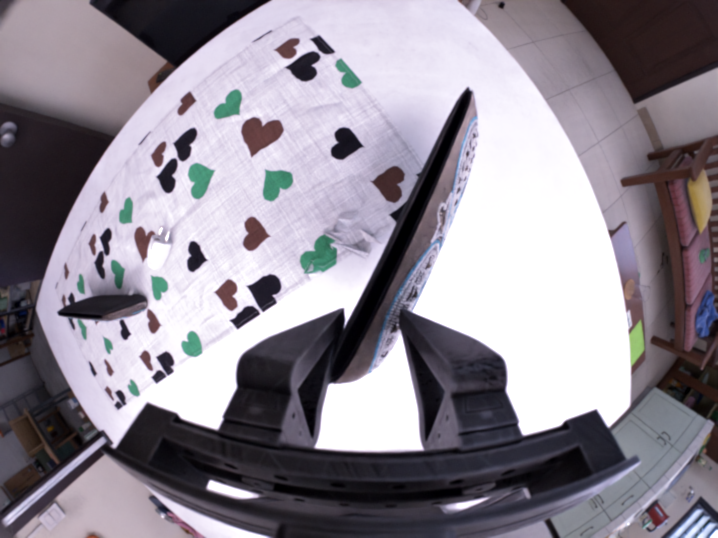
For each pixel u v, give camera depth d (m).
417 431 0.351
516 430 0.051
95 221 0.344
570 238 0.296
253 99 0.298
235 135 0.308
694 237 0.645
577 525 0.726
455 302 0.320
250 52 0.288
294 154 0.307
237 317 0.342
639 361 0.773
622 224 0.713
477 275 0.314
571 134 1.044
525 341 0.321
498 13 0.954
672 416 0.752
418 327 0.104
